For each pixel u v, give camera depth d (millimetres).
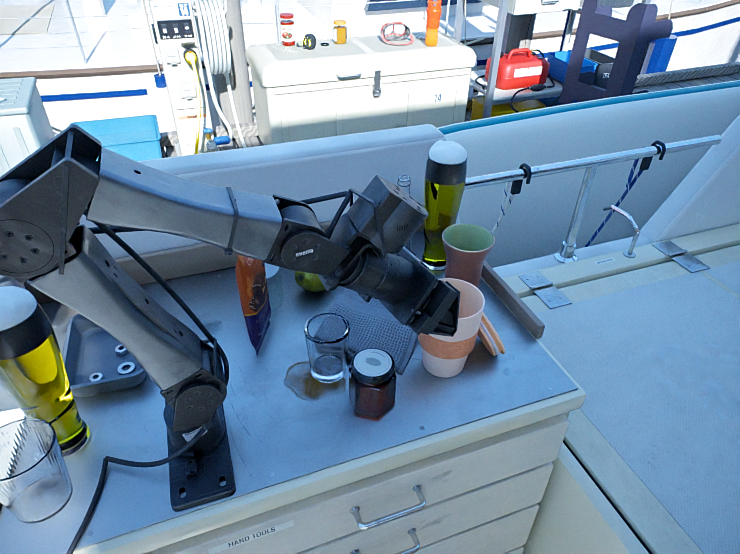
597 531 898
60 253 485
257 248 560
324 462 717
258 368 845
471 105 4075
